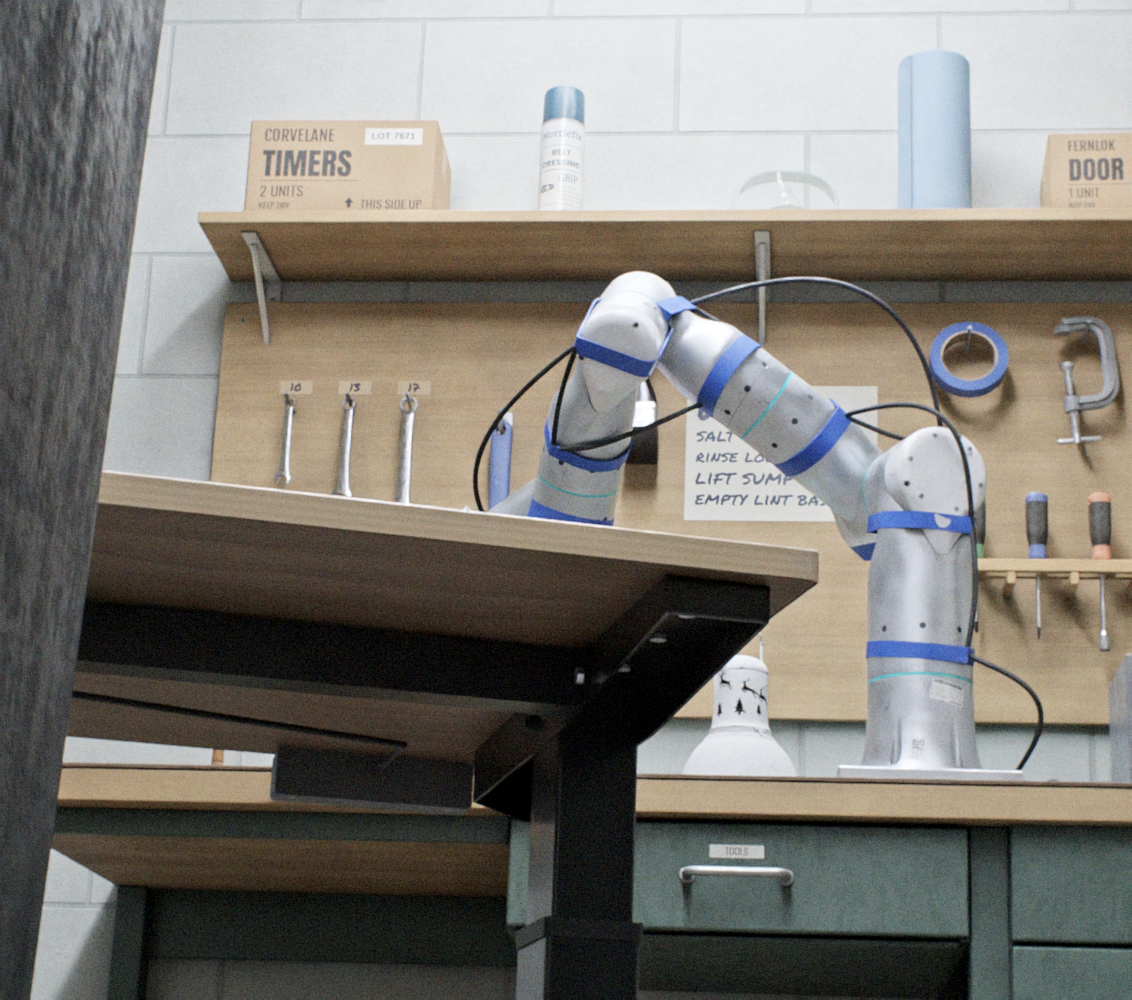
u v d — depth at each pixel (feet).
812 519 11.288
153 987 10.968
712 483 11.386
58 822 9.006
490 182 12.039
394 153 11.428
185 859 10.141
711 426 11.472
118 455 11.775
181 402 11.829
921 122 11.320
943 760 8.844
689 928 8.616
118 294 0.553
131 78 0.549
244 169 12.185
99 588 4.543
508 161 12.065
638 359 9.142
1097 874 8.542
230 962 10.971
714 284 11.764
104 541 4.237
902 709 8.954
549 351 11.665
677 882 8.667
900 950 8.709
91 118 0.509
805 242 11.273
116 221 0.544
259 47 12.389
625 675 5.015
